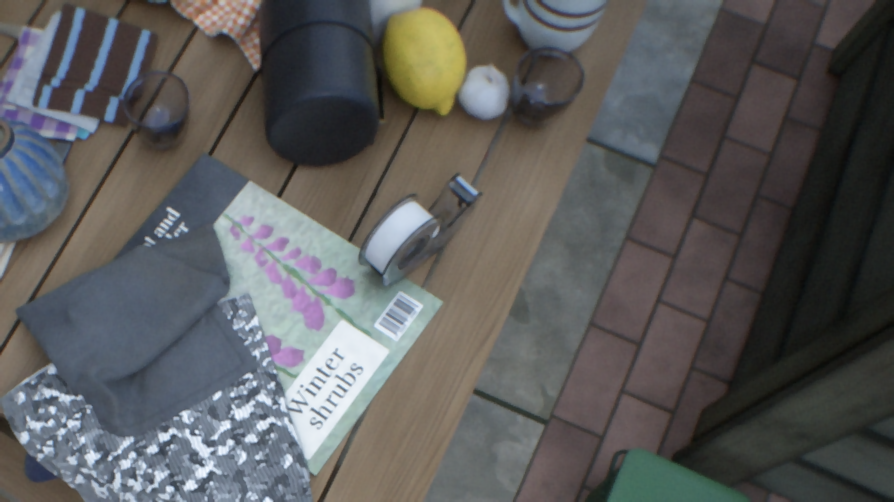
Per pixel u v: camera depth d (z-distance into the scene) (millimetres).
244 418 731
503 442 1479
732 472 1377
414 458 725
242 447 729
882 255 1120
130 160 809
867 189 1261
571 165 789
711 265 1545
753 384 1300
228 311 757
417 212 701
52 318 725
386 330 749
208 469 721
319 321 754
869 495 1290
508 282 762
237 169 802
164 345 734
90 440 732
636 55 1665
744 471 1354
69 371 711
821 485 1332
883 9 1474
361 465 725
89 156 812
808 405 1108
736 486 1442
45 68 819
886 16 1482
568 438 1475
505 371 1510
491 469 1468
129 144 813
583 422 1482
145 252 757
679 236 1563
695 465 1416
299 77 701
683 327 1517
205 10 845
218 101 821
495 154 795
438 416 733
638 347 1515
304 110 711
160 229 783
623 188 1591
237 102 820
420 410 735
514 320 1533
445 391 738
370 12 753
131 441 731
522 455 1472
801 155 1596
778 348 1333
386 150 800
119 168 807
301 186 794
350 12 719
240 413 732
